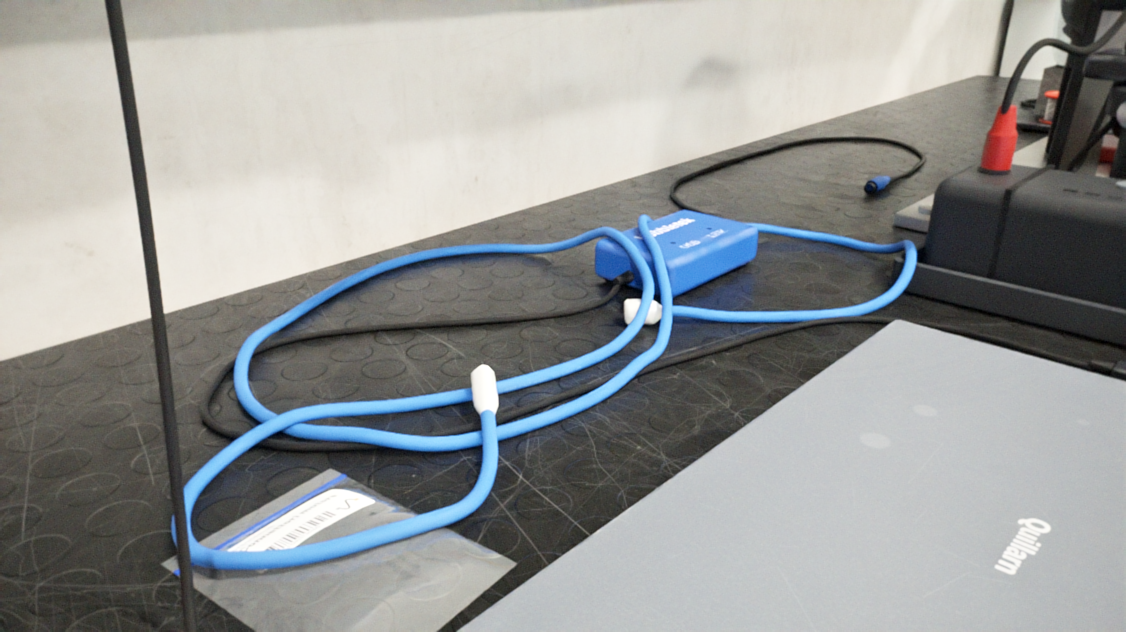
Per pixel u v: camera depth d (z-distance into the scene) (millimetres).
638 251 569
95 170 522
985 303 553
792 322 542
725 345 502
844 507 321
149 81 531
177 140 553
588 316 551
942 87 1420
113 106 520
